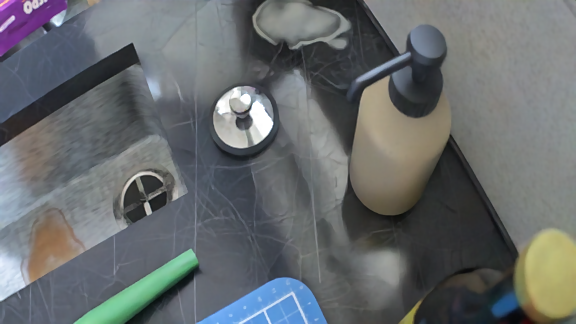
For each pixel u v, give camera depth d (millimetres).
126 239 401
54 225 566
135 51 492
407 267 386
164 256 395
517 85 311
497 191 385
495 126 355
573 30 239
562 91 268
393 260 389
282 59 465
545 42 267
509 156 351
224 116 432
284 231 401
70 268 391
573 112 264
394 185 353
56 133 516
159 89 456
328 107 444
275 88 453
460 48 361
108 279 387
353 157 384
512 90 318
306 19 483
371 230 399
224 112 434
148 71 465
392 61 272
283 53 467
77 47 481
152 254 395
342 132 434
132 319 374
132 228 404
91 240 558
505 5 290
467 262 385
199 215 408
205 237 400
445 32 373
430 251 390
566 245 155
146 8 496
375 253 392
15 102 458
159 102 451
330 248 394
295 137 433
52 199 579
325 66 461
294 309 374
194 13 490
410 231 398
